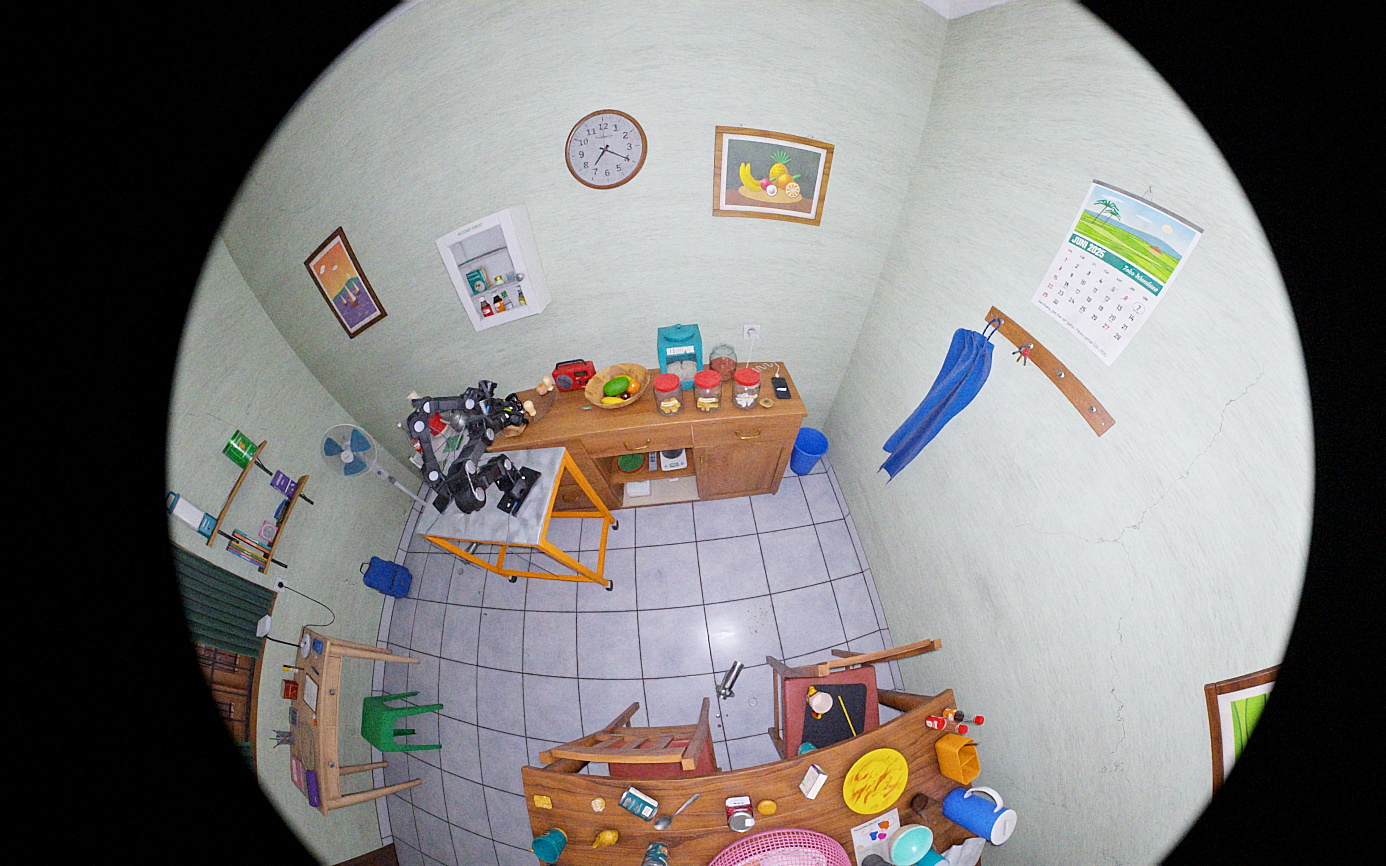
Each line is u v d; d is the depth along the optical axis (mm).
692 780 467
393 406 927
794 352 1433
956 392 761
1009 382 584
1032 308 438
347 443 668
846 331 1347
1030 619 503
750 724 1070
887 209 782
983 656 657
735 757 954
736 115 472
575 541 1584
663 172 617
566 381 1163
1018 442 585
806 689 856
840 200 764
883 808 377
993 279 529
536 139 375
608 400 1095
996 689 557
